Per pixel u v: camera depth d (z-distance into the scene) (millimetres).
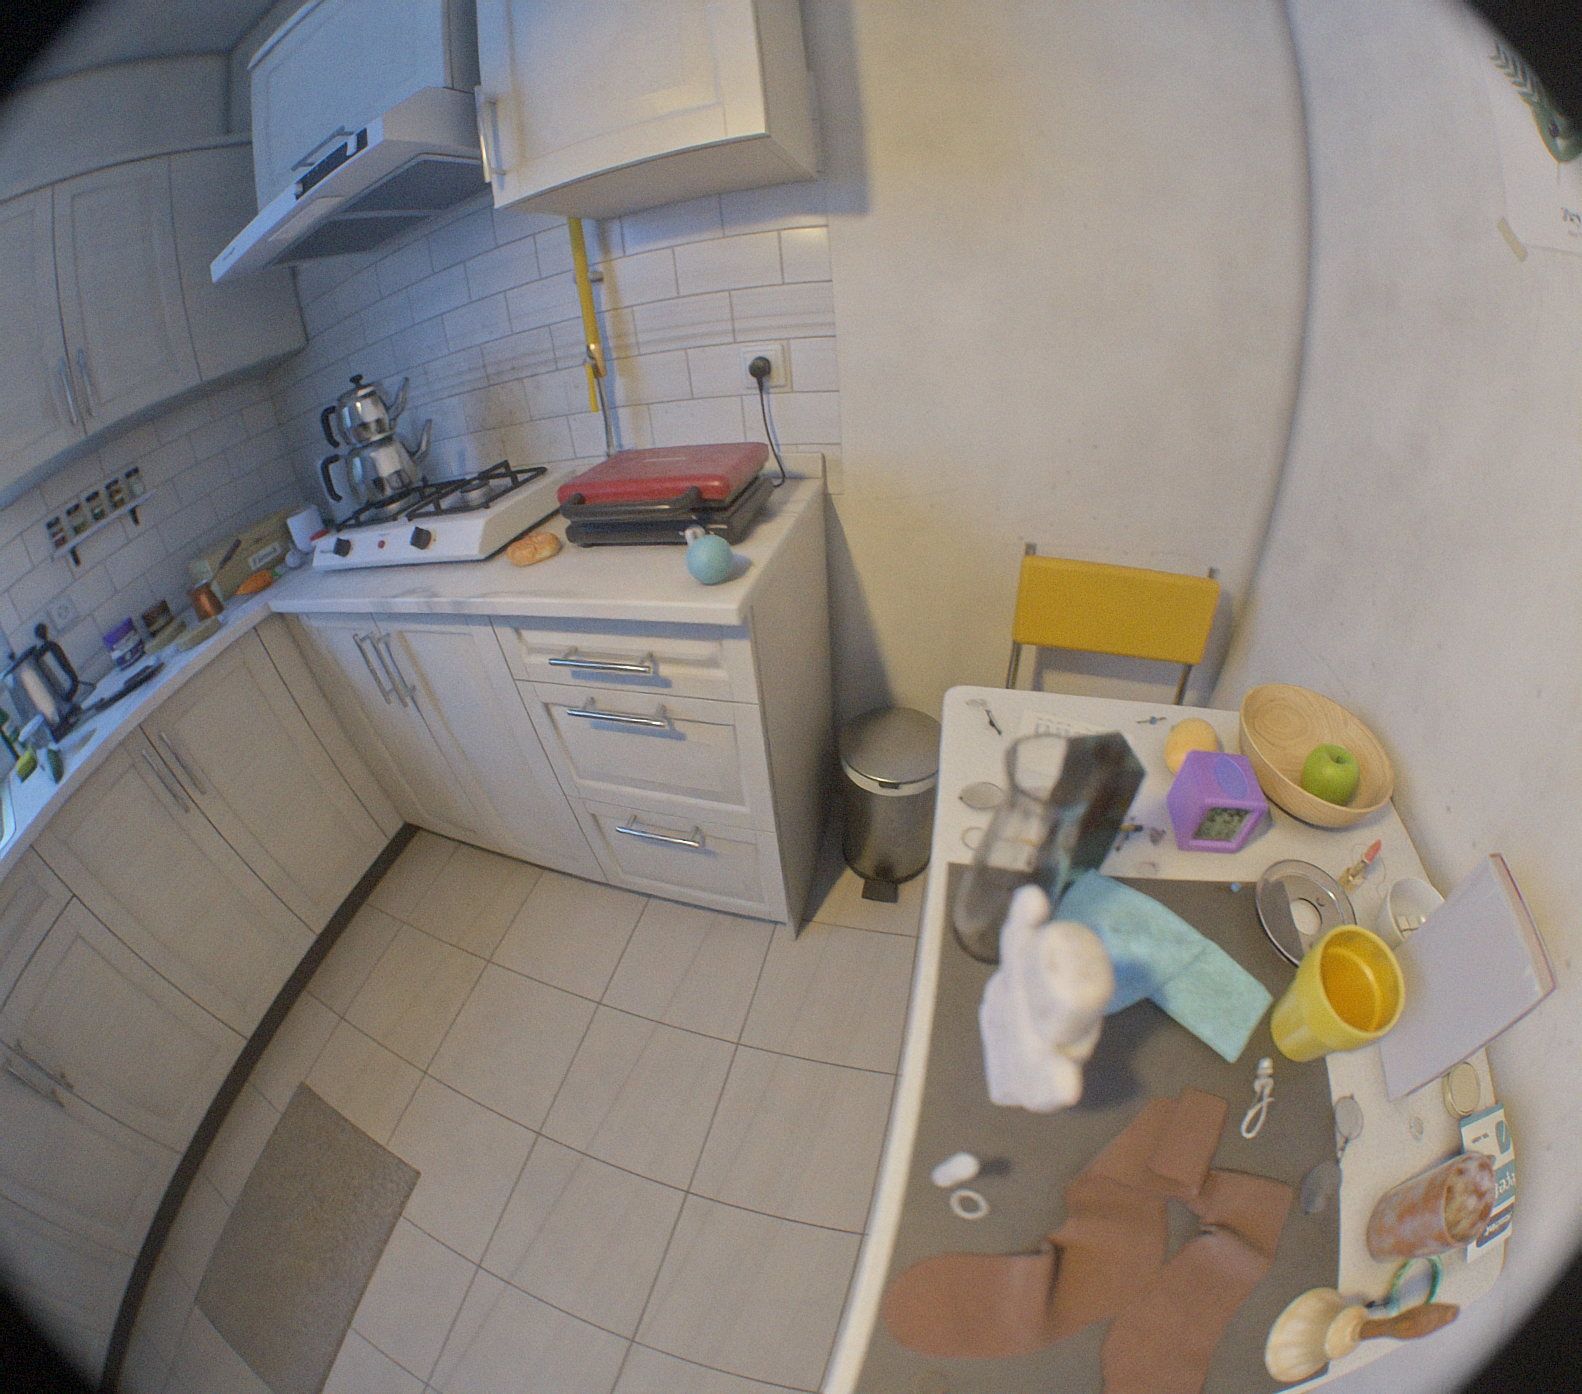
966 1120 329
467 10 379
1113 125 516
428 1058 999
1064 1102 226
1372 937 271
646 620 703
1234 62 333
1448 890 332
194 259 642
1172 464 847
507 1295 592
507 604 749
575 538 838
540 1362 485
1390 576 494
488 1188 774
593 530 823
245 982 881
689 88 448
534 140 512
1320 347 569
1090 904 457
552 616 741
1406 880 335
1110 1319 180
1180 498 878
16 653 551
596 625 783
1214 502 857
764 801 920
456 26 385
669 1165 844
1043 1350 176
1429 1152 154
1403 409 408
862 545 1134
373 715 1140
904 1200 288
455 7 357
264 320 923
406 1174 762
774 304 879
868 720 1248
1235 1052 306
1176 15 315
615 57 421
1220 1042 318
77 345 435
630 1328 569
